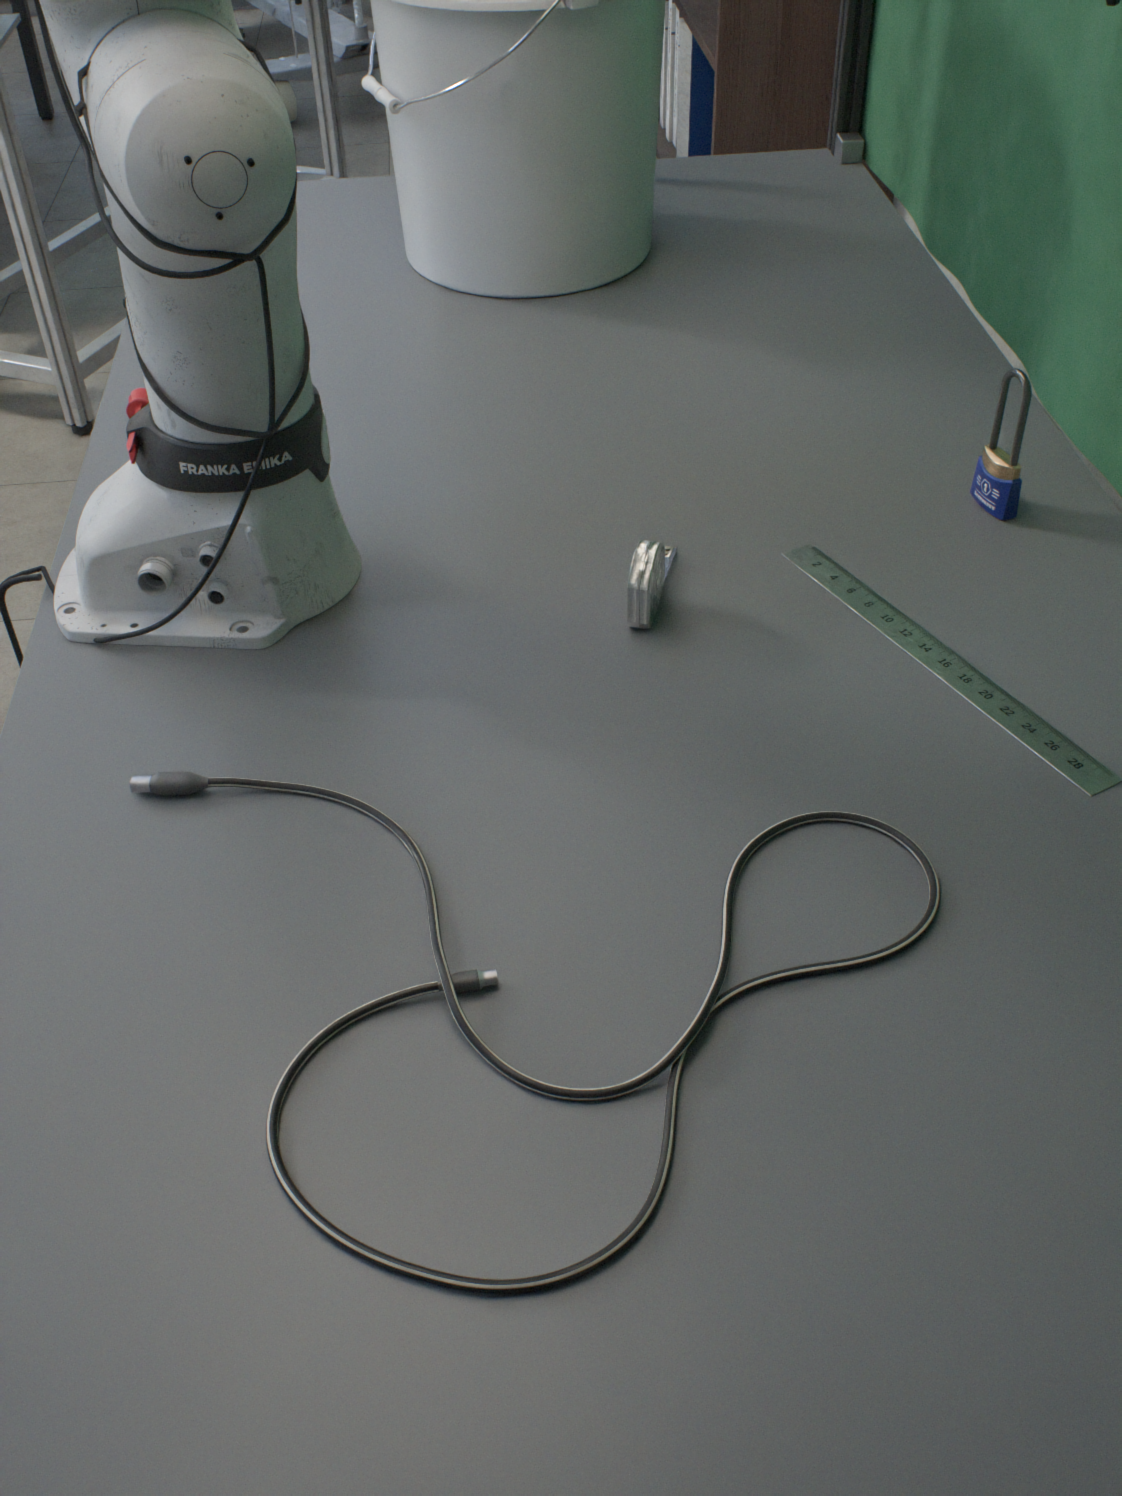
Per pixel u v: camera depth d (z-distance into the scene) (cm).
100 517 99.6
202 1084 72.7
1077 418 117.2
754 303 140.4
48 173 398.5
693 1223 66.1
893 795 87.3
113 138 76.6
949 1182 67.4
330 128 343.5
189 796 89.0
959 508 111.4
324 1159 69.2
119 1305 63.9
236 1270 65.0
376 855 84.7
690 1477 57.7
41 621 103.5
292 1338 62.5
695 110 264.4
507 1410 59.9
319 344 136.3
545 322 138.5
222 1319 63.3
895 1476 57.5
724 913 79.7
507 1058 73.4
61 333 271.0
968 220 139.0
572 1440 58.9
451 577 106.2
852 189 162.3
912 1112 70.3
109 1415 60.2
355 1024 75.3
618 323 137.9
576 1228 66.1
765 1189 67.3
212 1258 65.5
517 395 127.4
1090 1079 71.5
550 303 141.7
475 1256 65.2
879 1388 60.2
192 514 96.9
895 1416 59.3
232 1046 74.5
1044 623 99.9
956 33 136.2
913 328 135.3
